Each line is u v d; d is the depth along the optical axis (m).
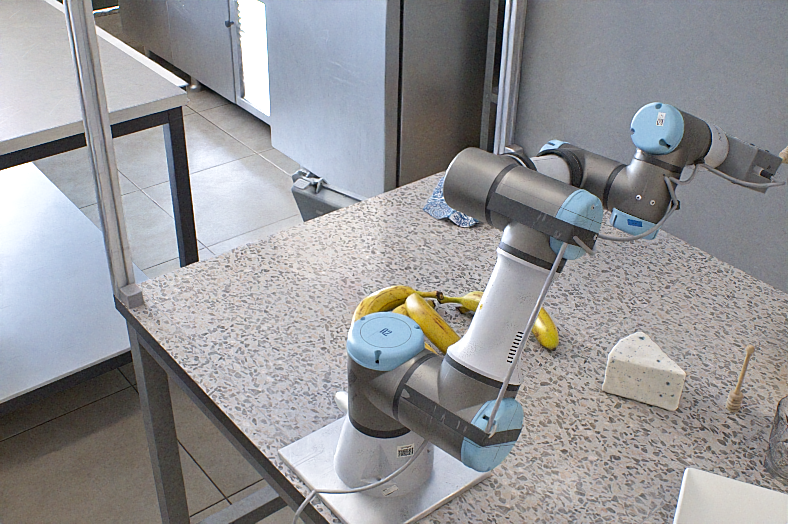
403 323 1.081
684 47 1.532
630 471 1.184
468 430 0.969
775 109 1.438
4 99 2.042
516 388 0.998
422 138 2.994
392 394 1.032
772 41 1.403
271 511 1.931
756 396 1.312
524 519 1.114
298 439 1.223
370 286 1.529
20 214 2.866
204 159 3.719
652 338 1.424
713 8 1.464
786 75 1.403
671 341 1.418
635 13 1.587
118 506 2.175
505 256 0.978
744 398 1.308
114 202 1.394
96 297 2.498
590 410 1.282
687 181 1.126
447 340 1.341
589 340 1.417
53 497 2.193
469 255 1.616
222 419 1.279
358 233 1.671
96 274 2.592
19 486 2.219
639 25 1.589
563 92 1.783
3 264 2.625
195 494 2.214
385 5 2.662
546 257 0.965
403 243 1.645
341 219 1.712
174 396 2.511
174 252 3.127
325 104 3.097
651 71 1.602
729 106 1.502
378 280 1.544
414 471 1.122
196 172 3.625
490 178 0.999
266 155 3.759
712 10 1.467
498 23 2.980
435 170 3.102
